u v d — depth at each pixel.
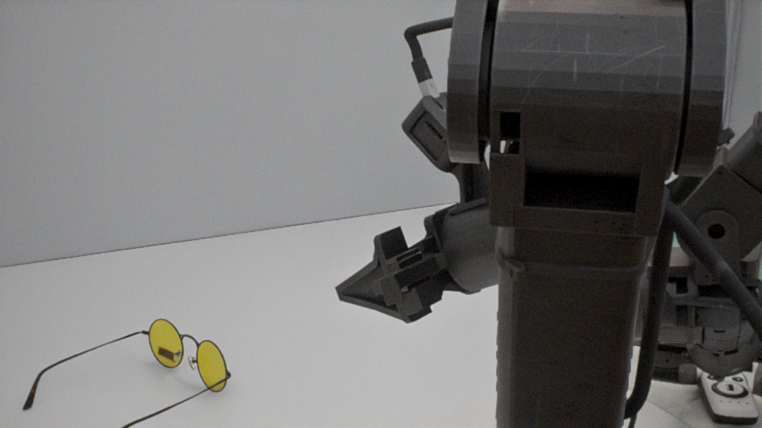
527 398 0.424
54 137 1.250
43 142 1.246
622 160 0.336
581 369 0.408
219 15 1.294
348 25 1.372
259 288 1.212
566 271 0.375
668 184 0.416
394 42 1.408
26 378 0.997
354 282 0.728
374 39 1.394
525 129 0.334
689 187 0.402
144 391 0.975
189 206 1.349
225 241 1.360
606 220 0.353
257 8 1.312
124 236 1.323
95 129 1.269
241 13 1.305
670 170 0.337
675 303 0.795
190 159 1.332
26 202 1.258
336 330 1.106
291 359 1.040
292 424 0.920
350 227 1.417
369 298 0.728
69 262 1.284
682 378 0.935
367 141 1.434
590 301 0.384
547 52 0.328
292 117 1.376
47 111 1.238
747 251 0.779
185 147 1.324
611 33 0.327
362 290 0.731
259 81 1.341
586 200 0.355
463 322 1.128
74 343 1.070
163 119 1.301
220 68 1.314
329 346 1.069
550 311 0.391
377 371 1.018
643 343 0.455
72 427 0.912
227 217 1.377
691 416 0.939
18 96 1.219
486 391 0.981
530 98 0.329
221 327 1.110
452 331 1.106
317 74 1.373
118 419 0.926
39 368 1.017
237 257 1.306
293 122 1.378
